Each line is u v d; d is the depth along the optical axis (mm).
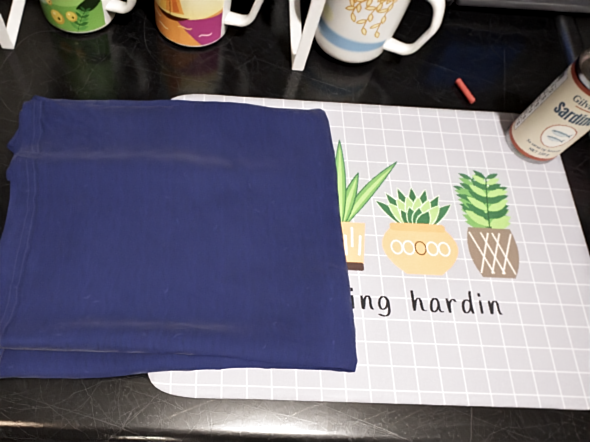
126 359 342
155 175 392
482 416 356
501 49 493
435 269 394
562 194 428
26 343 337
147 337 338
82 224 384
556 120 395
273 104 446
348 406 353
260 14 491
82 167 394
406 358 365
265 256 383
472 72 479
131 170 393
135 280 365
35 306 357
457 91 469
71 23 453
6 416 337
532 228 414
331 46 455
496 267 398
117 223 385
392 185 421
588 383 366
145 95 445
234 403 349
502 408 359
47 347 339
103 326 344
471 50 490
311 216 398
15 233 380
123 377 351
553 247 408
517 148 437
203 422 343
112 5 452
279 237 390
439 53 486
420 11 506
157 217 386
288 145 416
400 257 396
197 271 370
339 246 384
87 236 380
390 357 365
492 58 488
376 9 406
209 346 337
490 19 508
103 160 396
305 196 401
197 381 350
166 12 440
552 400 360
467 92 461
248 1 497
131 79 451
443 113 454
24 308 356
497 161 437
